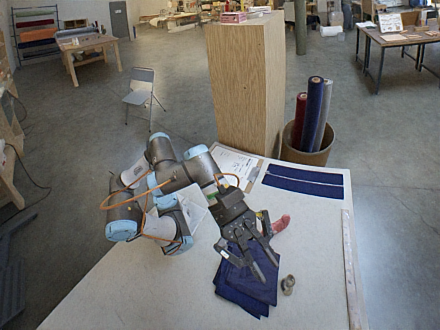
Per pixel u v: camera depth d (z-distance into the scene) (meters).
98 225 0.390
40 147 0.850
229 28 0.759
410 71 1.649
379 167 0.623
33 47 3.424
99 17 5.953
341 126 1.299
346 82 2.148
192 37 7.388
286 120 1.689
